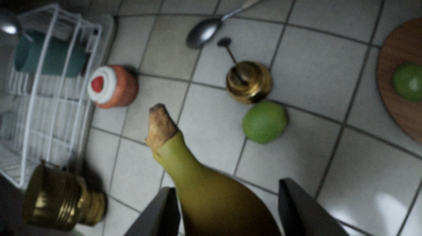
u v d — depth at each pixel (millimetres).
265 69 286
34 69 321
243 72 272
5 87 409
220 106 342
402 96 237
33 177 368
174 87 362
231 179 93
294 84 298
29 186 374
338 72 273
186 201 90
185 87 356
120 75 339
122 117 413
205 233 86
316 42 273
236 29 306
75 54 363
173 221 93
